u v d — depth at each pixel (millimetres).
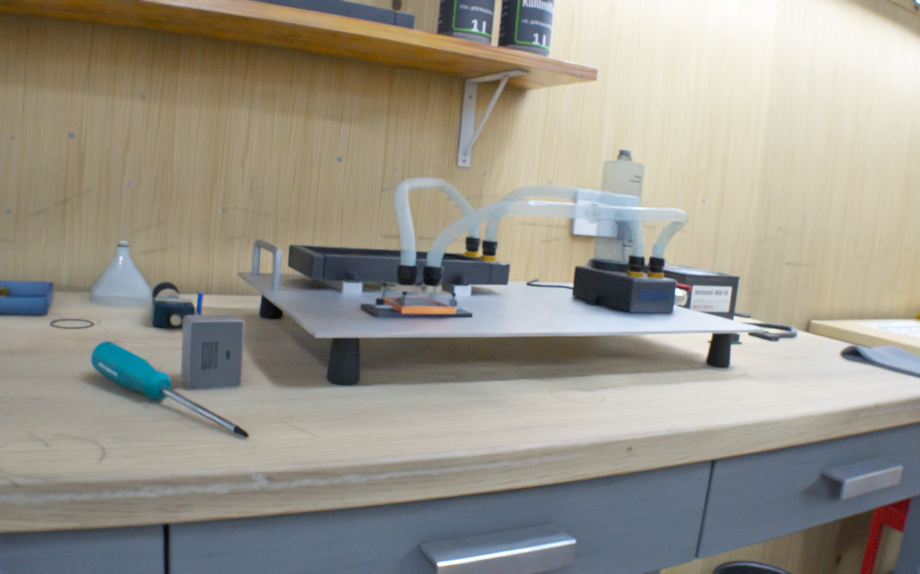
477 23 1078
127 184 1014
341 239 1178
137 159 1015
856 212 1803
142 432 490
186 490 434
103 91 980
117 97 990
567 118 1345
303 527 512
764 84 1578
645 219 1465
